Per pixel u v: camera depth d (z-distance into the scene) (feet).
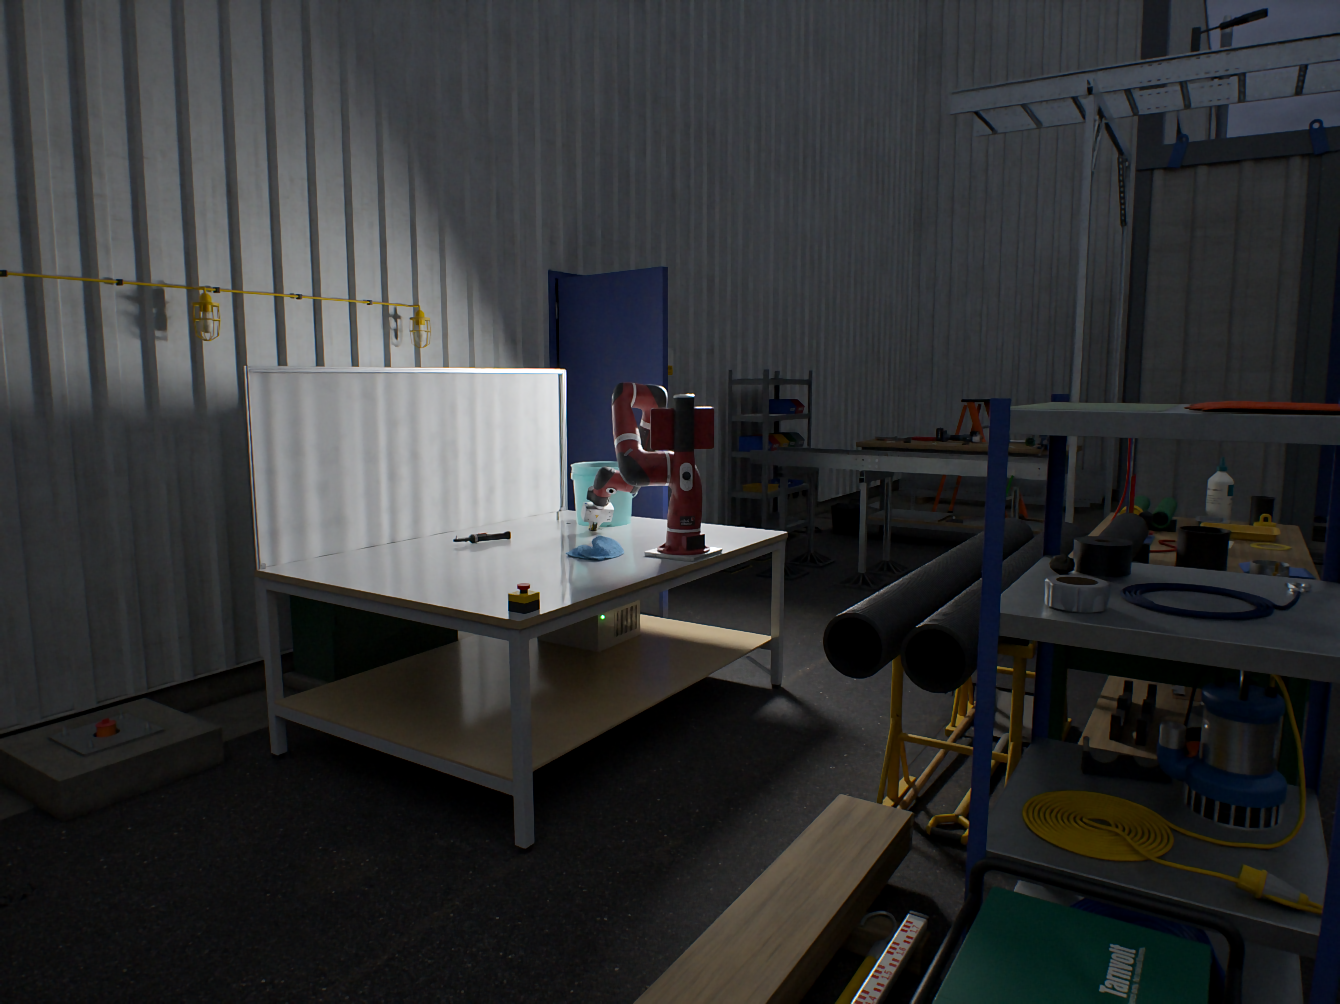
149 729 10.565
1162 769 6.374
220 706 12.719
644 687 11.337
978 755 5.640
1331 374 23.086
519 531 13.349
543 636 13.342
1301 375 23.476
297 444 11.044
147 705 11.468
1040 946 4.774
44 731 10.567
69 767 9.580
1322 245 22.866
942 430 25.523
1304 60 15.565
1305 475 23.668
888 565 21.579
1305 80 17.131
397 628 14.081
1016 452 23.153
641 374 17.015
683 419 11.229
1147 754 9.332
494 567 10.777
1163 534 10.147
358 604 9.690
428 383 12.769
